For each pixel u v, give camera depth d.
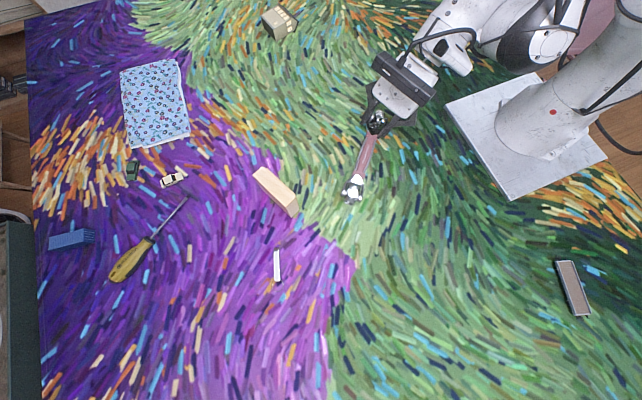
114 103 0.643
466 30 0.391
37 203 0.558
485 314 0.487
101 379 0.453
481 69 0.679
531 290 0.501
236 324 0.481
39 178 0.577
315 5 0.757
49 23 0.732
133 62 0.686
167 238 0.533
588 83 0.415
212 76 0.671
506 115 0.581
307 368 0.458
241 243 0.530
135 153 0.598
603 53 0.380
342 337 0.474
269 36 0.717
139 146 0.598
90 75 0.672
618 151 1.562
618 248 0.528
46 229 0.539
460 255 0.523
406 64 0.482
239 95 0.651
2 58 1.622
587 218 0.548
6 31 1.257
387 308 0.491
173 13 0.745
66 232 0.537
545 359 0.463
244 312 0.488
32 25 0.729
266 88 0.658
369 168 0.586
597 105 0.409
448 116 0.631
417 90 0.427
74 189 0.568
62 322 0.482
